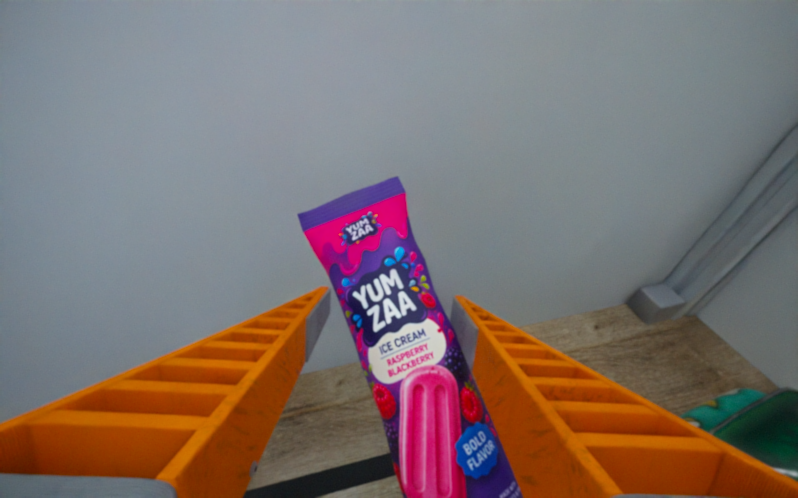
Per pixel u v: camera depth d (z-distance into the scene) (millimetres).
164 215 194
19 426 51
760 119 269
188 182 185
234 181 191
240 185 194
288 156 189
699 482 60
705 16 197
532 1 168
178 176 181
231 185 192
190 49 146
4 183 162
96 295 219
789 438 186
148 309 239
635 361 375
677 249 379
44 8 126
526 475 71
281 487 275
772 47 224
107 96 149
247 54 152
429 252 275
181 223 200
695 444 60
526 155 233
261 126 175
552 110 213
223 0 138
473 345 115
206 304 250
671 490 60
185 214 197
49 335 232
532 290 358
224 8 140
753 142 286
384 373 128
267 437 79
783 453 179
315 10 148
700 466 59
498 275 322
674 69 216
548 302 385
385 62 169
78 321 230
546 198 267
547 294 372
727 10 198
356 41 160
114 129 159
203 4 137
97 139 160
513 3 166
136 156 169
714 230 358
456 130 206
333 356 345
